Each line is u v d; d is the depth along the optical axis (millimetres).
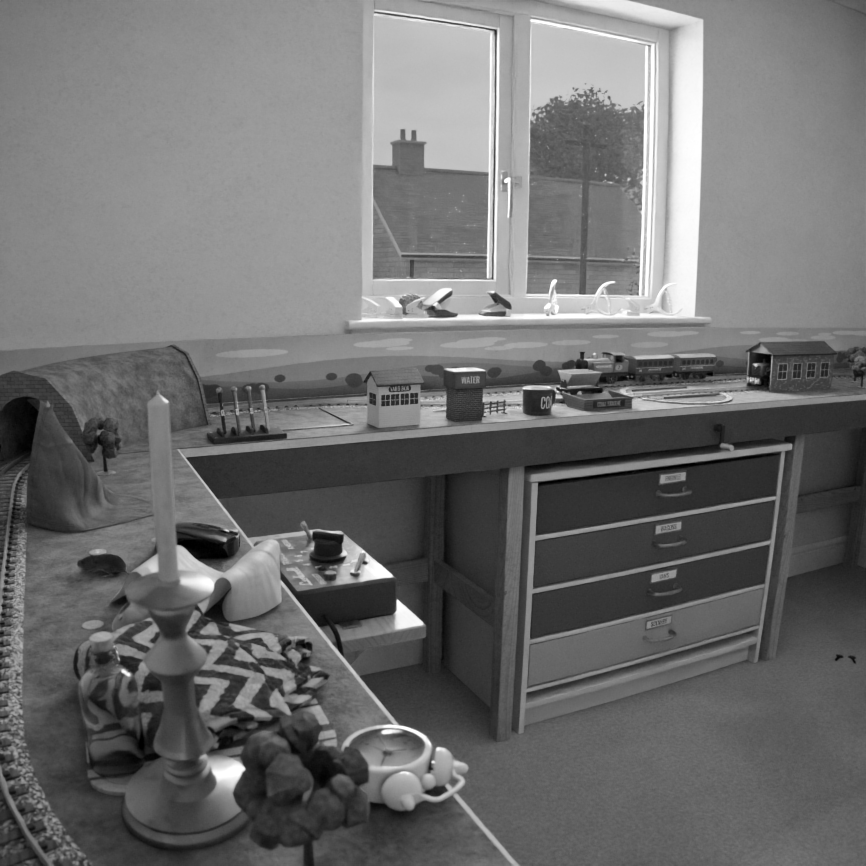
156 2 1807
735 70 2569
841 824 1668
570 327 2474
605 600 2129
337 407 2000
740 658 2471
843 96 2813
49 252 1835
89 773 530
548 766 1954
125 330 1949
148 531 1060
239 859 459
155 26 1820
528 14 2392
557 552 2026
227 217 1996
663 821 1726
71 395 1450
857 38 2794
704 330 2687
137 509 1151
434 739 2079
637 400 2161
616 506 2077
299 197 2061
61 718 603
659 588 2206
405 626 966
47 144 1780
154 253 1940
